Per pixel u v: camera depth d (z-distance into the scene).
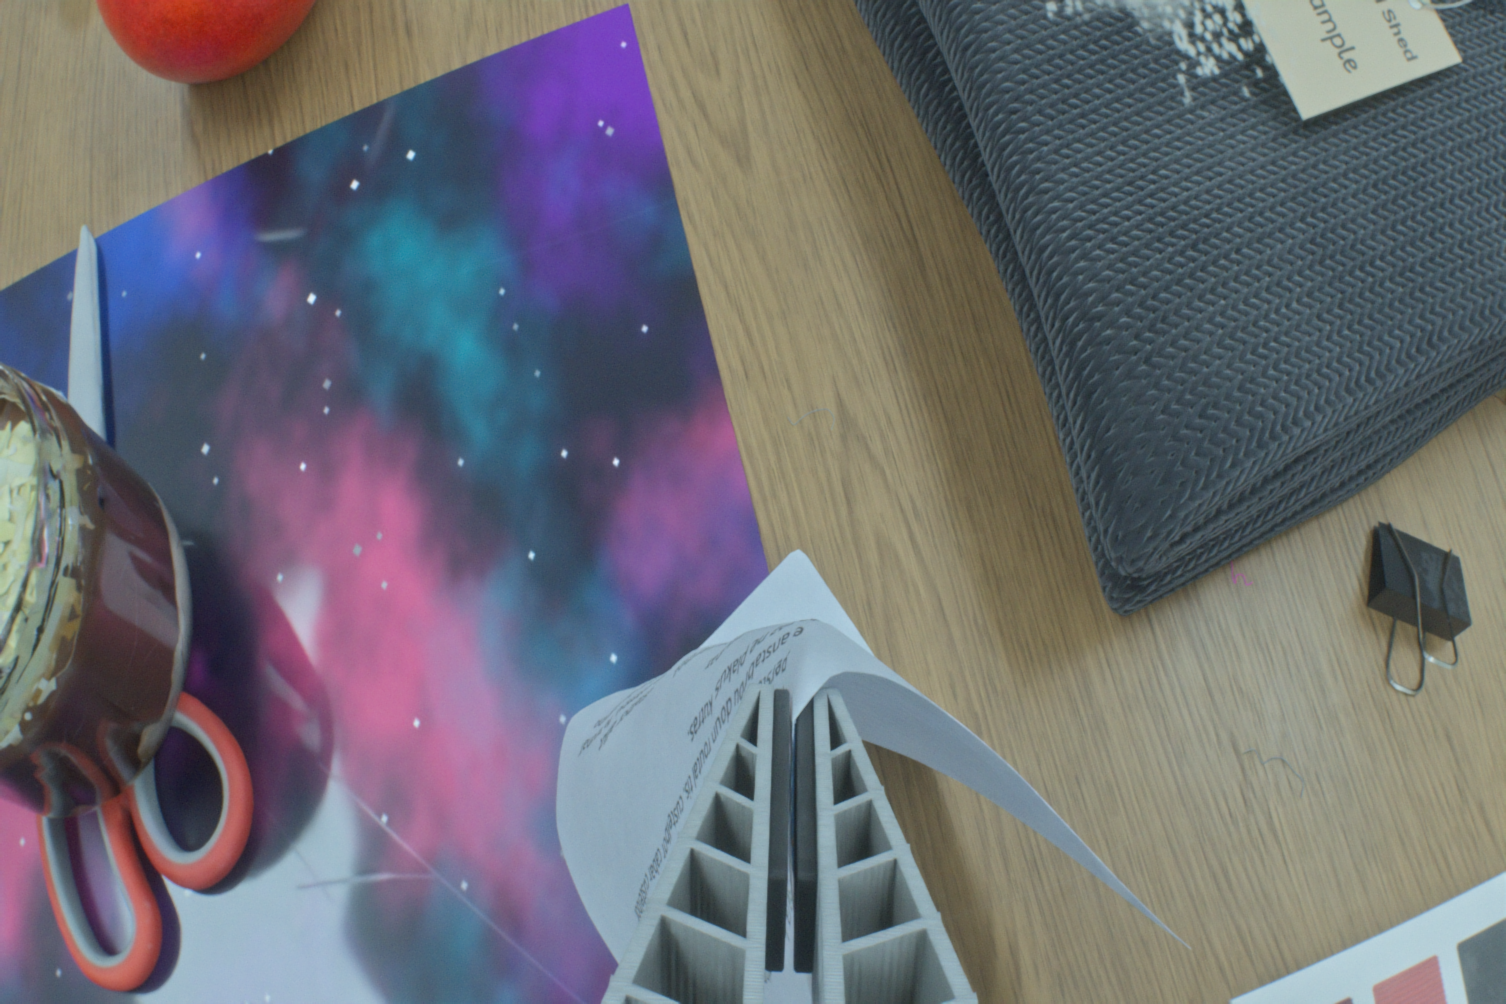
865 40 0.386
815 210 0.366
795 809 0.123
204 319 0.358
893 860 0.104
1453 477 0.337
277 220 0.368
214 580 0.331
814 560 0.332
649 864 0.214
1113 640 0.324
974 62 0.311
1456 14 0.311
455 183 0.370
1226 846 0.306
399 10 0.395
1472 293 0.282
